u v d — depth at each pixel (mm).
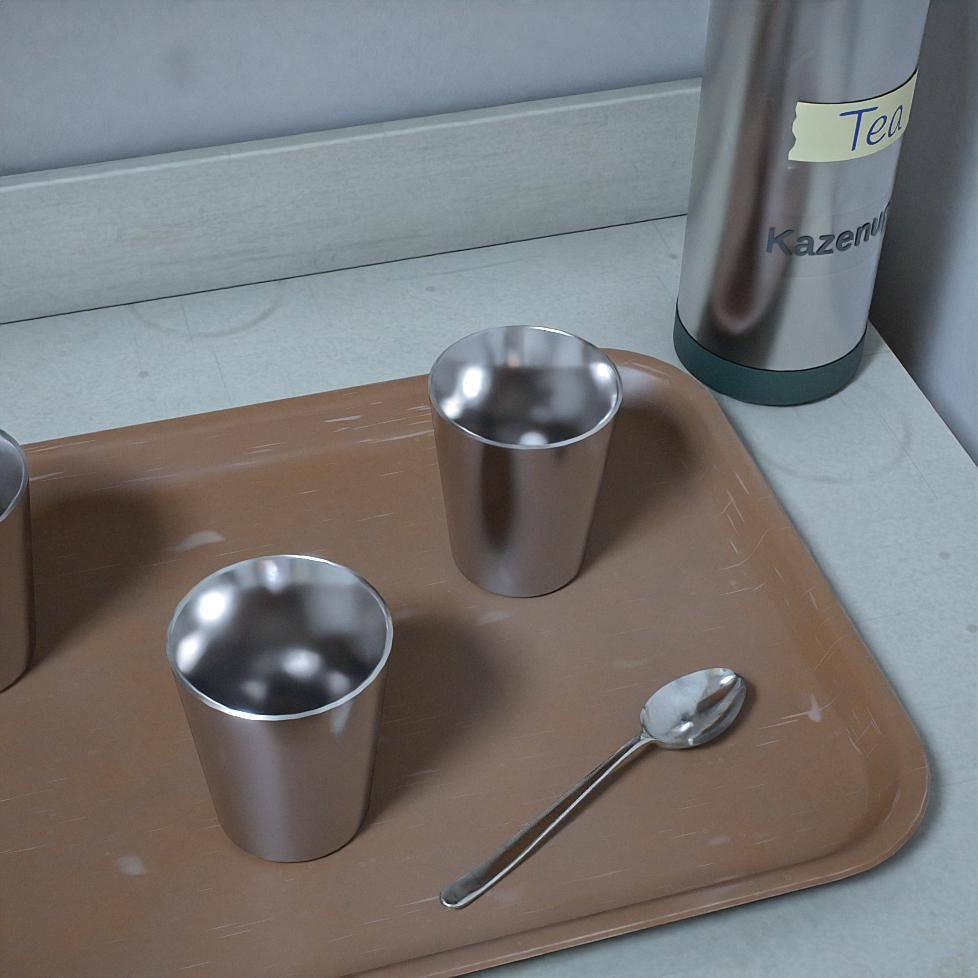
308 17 797
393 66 825
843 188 727
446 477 683
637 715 669
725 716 662
